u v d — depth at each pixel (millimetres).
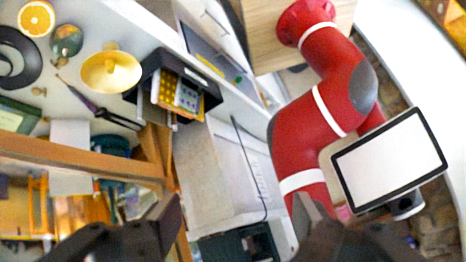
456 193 826
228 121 953
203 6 1076
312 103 504
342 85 470
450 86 930
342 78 479
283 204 1059
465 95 875
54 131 597
